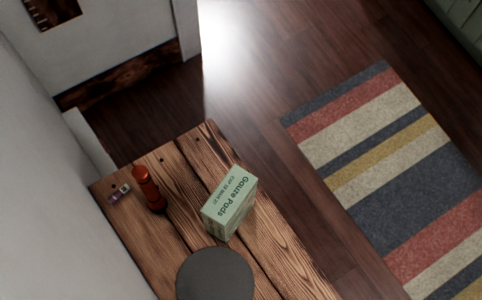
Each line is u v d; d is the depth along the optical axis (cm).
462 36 183.2
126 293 45.0
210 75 169.9
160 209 70.6
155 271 70.1
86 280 32.2
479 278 158.7
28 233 25.9
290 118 168.1
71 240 35.9
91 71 146.5
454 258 159.7
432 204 164.6
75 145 109.5
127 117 161.6
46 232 29.9
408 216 162.3
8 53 91.5
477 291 157.3
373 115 172.3
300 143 165.7
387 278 155.4
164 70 167.9
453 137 173.7
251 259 72.2
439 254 159.5
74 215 44.7
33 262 23.5
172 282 69.9
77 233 40.2
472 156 172.3
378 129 170.8
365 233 158.8
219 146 77.1
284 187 160.6
